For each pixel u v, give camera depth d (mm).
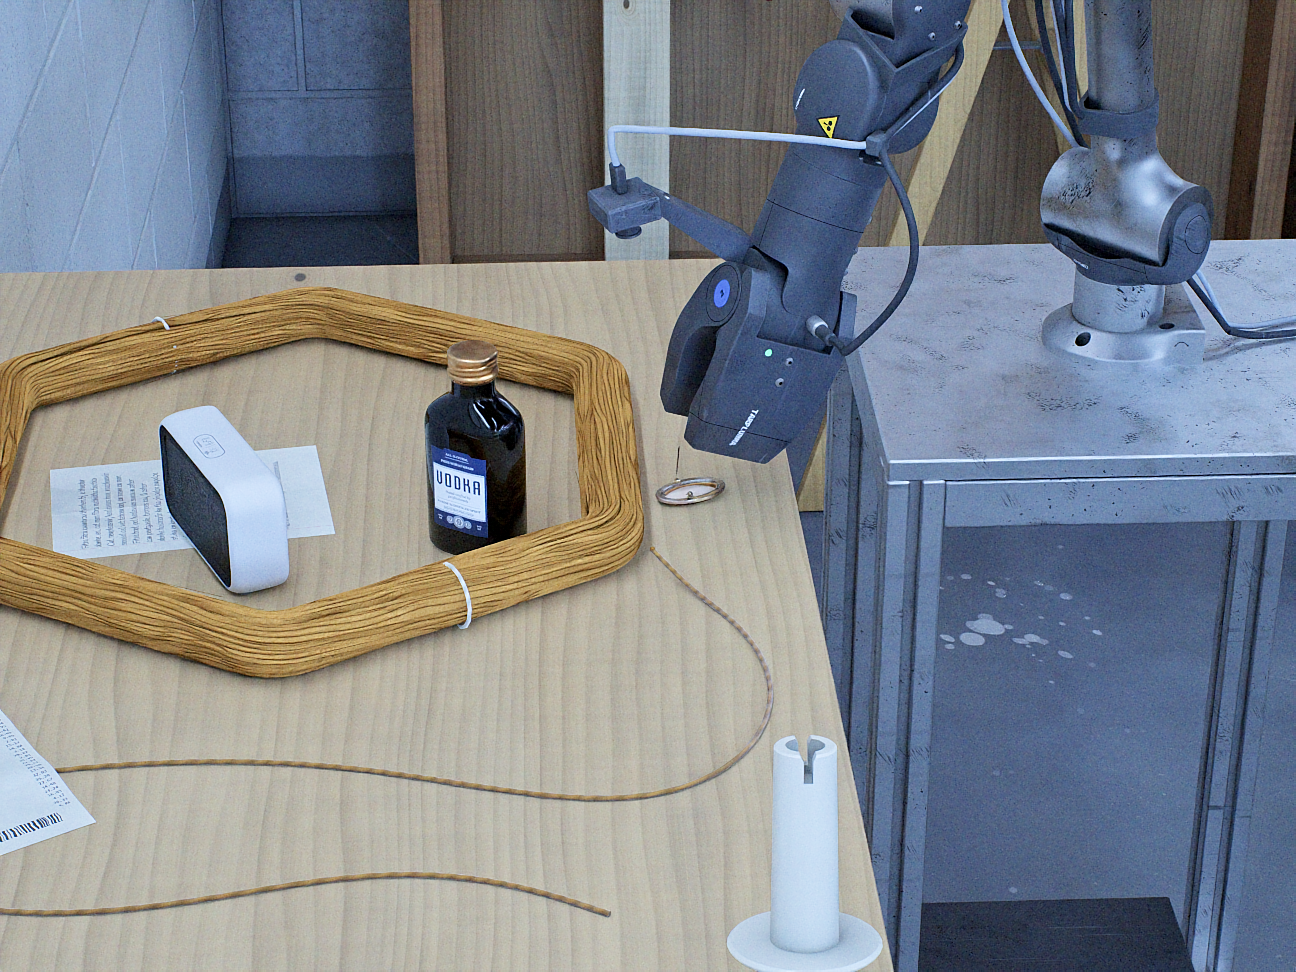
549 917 1455
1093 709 3172
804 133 1750
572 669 1668
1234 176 4059
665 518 1831
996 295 2129
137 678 1659
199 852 1506
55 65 2726
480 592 1700
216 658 1650
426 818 1533
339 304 2045
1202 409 1960
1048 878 2891
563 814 1537
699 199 4052
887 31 1729
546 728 1612
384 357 2044
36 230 2591
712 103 3984
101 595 1683
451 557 1713
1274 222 3972
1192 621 3342
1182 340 2015
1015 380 2000
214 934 1443
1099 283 2008
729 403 1782
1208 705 2420
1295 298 2124
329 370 2025
